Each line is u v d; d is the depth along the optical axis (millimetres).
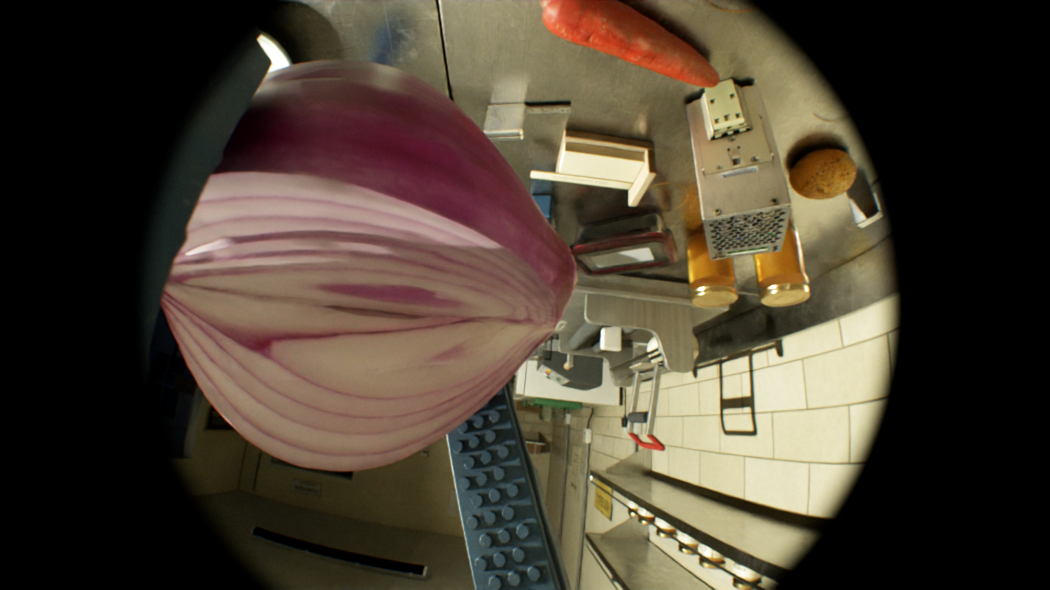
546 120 342
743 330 781
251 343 53
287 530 2621
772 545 415
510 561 64
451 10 242
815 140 302
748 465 708
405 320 64
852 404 469
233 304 52
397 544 2851
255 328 54
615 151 350
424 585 2187
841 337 516
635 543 1076
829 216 408
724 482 782
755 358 747
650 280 659
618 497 1484
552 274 56
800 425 581
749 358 768
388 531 3131
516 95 317
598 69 280
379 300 58
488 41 266
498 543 66
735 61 248
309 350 57
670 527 725
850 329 498
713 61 253
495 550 66
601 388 1618
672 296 650
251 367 53
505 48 271
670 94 292
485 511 70
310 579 1918
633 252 473
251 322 53
